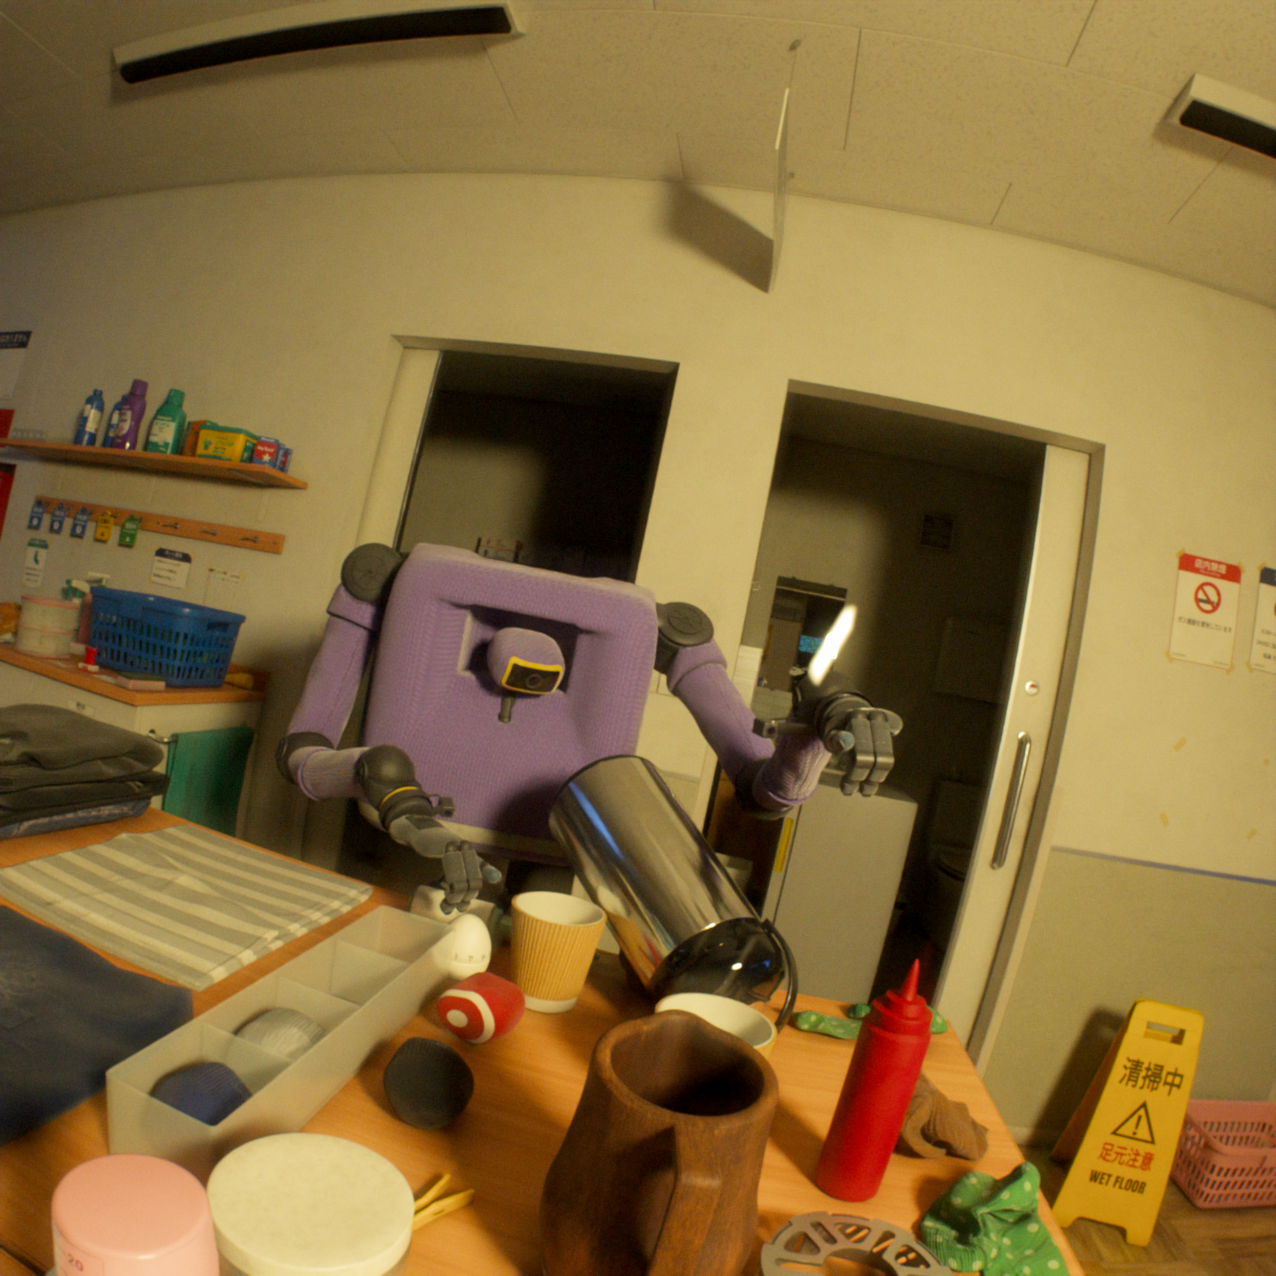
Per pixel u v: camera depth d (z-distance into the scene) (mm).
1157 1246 1303
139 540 2288
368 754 907
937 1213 489
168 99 1804
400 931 895
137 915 716
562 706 1149
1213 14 939
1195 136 1282
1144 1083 1467
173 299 2317
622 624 1116
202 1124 394
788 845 2634
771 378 1993
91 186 2335
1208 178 1395
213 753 1884
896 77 1437
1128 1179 1391
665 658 1249
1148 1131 1418
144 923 704
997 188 1734
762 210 2013
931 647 4150
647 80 1631
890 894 2552
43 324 2430
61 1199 158
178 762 1746
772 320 1998
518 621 1222
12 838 800
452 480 4610
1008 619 4087
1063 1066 1796
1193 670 1791
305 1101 514
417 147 2054
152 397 2308
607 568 4288
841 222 1978
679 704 1999
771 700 4273
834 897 2593
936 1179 548
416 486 4645
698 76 1585
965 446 3777
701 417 2018
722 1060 430
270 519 2206
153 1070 488
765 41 1420
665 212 2056
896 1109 508
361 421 2171
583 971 781
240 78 1718
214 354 2273
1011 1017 1828
